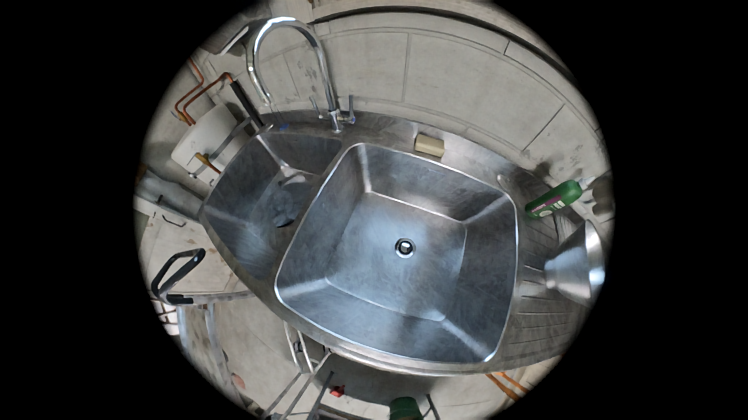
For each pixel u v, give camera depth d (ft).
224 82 0.867
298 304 0.767
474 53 0.392
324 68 0.706
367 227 1.818
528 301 0.572
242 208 1.742
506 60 0.312
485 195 1.158
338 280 1.537
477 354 0.521
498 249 1.002
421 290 1.456
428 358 0.533
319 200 1.065
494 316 0.671
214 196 1.192
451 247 1.660
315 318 0.698
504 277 0.787
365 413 1.290
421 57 0.577
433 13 0.256
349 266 1.611
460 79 0.610
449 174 1.170
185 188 1.370
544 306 0.499
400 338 0.765
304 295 0.946
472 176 1.066
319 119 1.238
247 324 2.481
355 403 1.520
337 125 1.256
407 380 1.939
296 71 0.860
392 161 1.337
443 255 1.623
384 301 1.422
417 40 0.466
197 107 0.979
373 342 0.643
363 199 1.992
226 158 1.444
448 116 0.945
